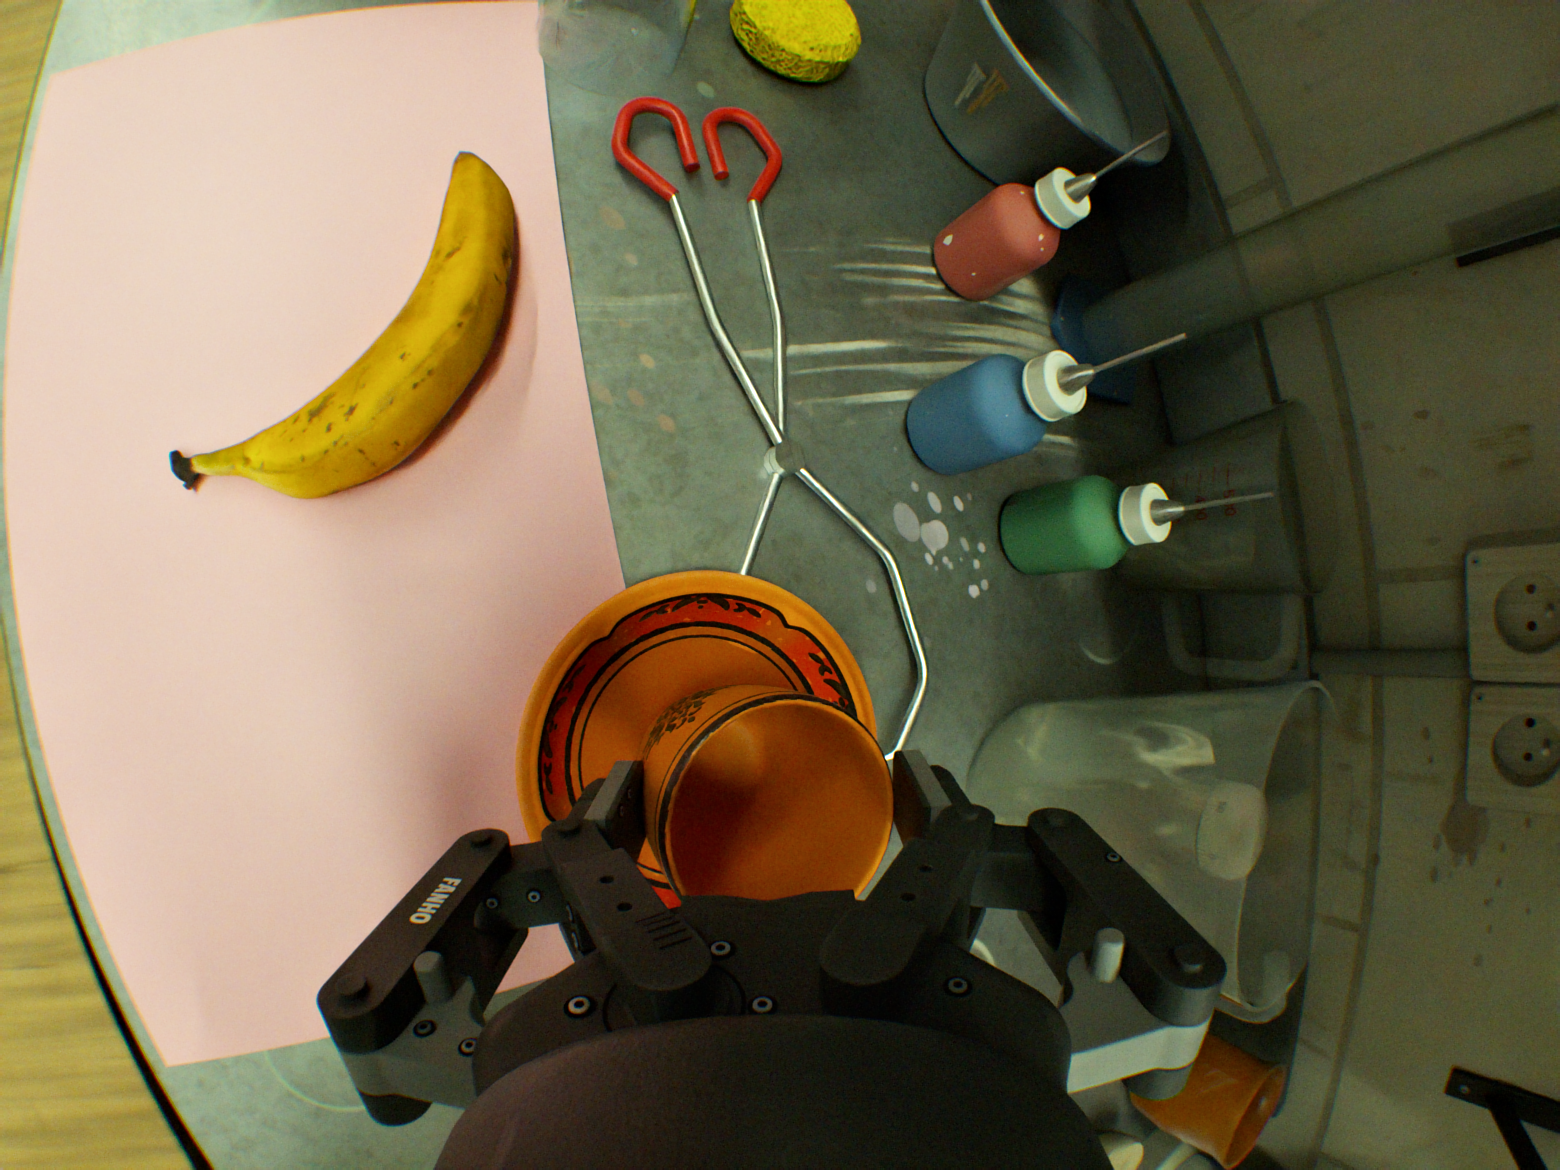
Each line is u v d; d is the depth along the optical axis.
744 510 0.253
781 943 0.091
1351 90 0.214
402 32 0.188
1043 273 0.339
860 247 0.283
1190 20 0.279
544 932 0.209
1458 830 0.245
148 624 0.155
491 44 0.206
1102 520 0.256
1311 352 0.295
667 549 0.239
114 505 0.149
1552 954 0.180
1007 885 0.120
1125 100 0.300
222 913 0.159
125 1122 0.157
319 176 0.179
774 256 0.263
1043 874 0.117
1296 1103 0.342
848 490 0.274
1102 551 0.262
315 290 0.181
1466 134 0.169
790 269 0.266
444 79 0.198
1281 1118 0.353
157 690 0.155
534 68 0.214
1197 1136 0.298
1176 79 0.307
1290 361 0.309
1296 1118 0.339
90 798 0.140
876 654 0.276
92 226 0.137
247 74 0.161
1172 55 0.301
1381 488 0.275
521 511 0.213
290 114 0.171
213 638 0.165
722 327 0.239
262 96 0.165
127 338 0.149
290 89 0.170
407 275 0.196
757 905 0.102
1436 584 0.253
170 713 0.157
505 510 0.211
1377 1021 0.287
